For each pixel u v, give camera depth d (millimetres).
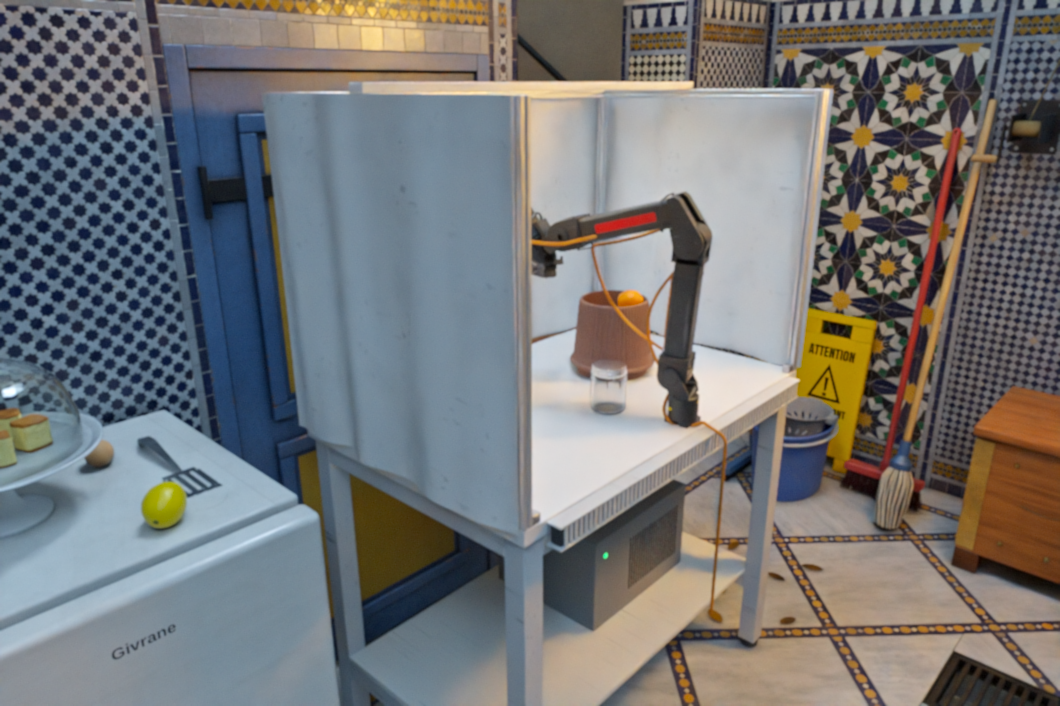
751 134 1790
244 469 1254
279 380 1688
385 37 1695
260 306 1620
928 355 2530
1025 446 2178
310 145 1285
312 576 1150
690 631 2133
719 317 1970
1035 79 2354
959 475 2793
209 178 1491
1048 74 2329
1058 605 2233
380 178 1174
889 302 2815
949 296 2671
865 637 2108
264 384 1676
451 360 1154
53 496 1174
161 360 1493
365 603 2038
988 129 2436
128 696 978
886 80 2642
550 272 1694
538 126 1893
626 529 1790
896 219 2729
